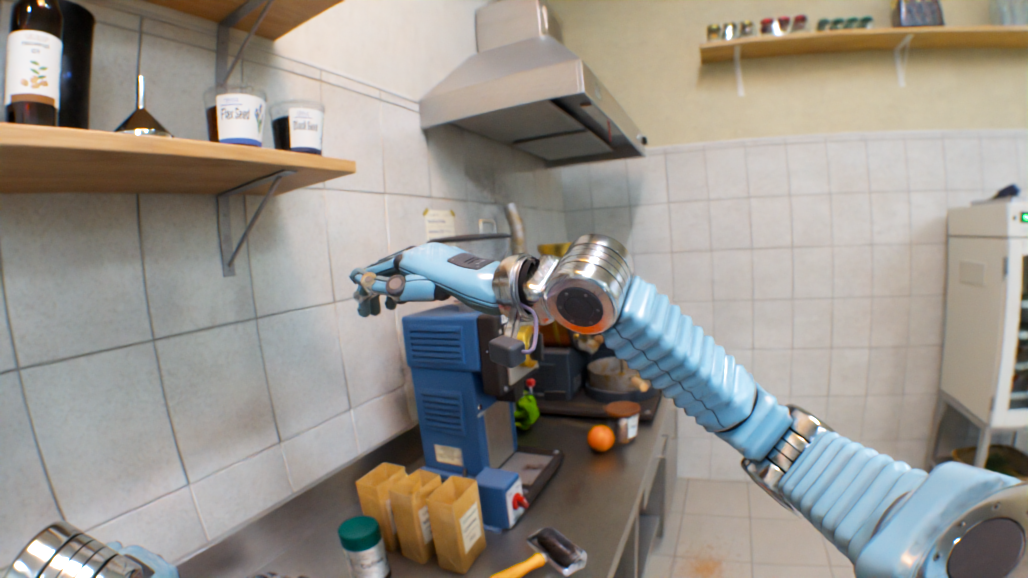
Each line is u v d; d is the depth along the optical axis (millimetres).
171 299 580
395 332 1106
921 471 199
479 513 737
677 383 384
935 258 1630
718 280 2085
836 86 1712
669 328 368
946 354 1570
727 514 1882
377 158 1046
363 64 981
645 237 2203
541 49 1193
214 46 619
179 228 593
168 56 543
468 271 415
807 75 1760
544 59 1089
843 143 1745
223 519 626
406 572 679
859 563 176
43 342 397
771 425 375
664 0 1967
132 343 518
